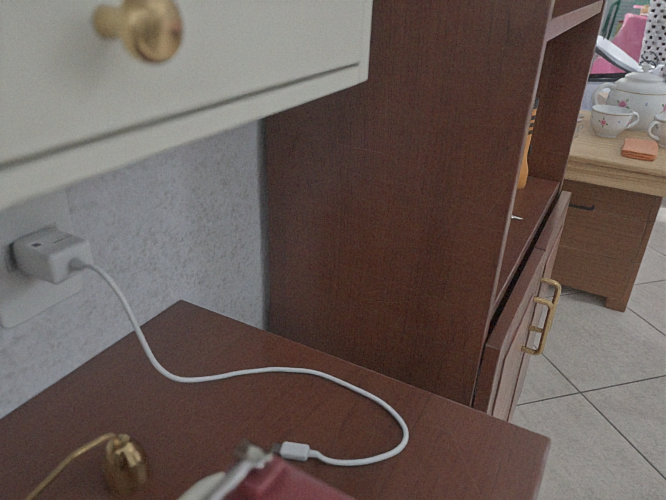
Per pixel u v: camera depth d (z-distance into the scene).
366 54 0.390
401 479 0.412
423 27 0.525
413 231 0.618
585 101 1.982
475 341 0.635
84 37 0.191
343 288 0.700
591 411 1.360
